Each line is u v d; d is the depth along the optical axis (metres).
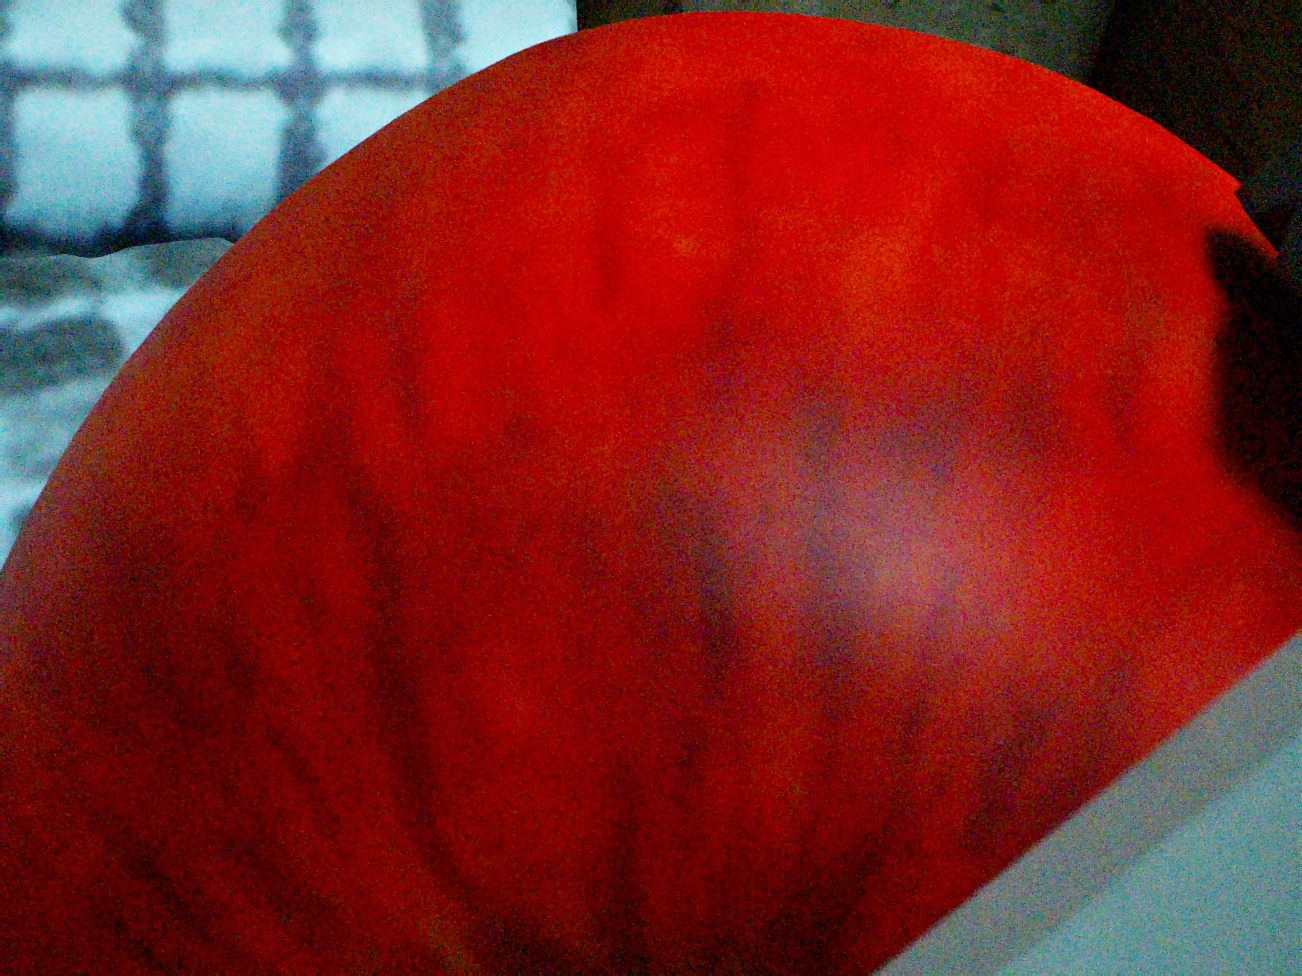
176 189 0.203
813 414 0.094
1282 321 0.105
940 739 0.092
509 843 0.094
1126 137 0.109
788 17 0.115
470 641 0.093
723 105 0.104
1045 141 0.105
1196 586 0.095
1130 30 0.289
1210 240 0.106
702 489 0.093
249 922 0.097
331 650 0.095
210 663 0.097
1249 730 0.057
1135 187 0.106
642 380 0.095
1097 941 0.055
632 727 0.092
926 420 0.094
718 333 0.095
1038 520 0.094
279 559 0.097
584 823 0.093
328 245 0.105
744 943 0.094
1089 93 0.114
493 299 0.098
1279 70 0.267
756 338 0.095
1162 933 0.054
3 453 0.175
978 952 0.059
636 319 0.096
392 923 0.096
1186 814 0.056
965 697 0.092
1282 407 0.101
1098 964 0.055
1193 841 0.055
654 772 0.092
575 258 0.098
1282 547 0.098
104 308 0.182
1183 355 0.100
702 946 0.094
